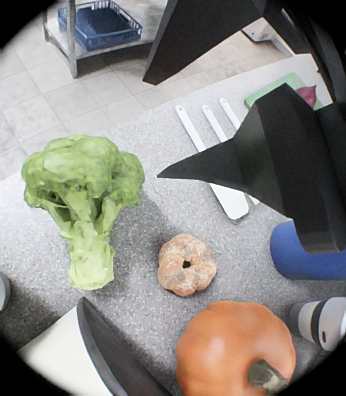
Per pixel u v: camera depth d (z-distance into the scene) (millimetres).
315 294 370
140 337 250
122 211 299
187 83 1784
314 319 274
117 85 1511
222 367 185
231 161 56
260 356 204
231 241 345
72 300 239
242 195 364
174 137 378
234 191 365
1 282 191
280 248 341
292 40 57
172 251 278
